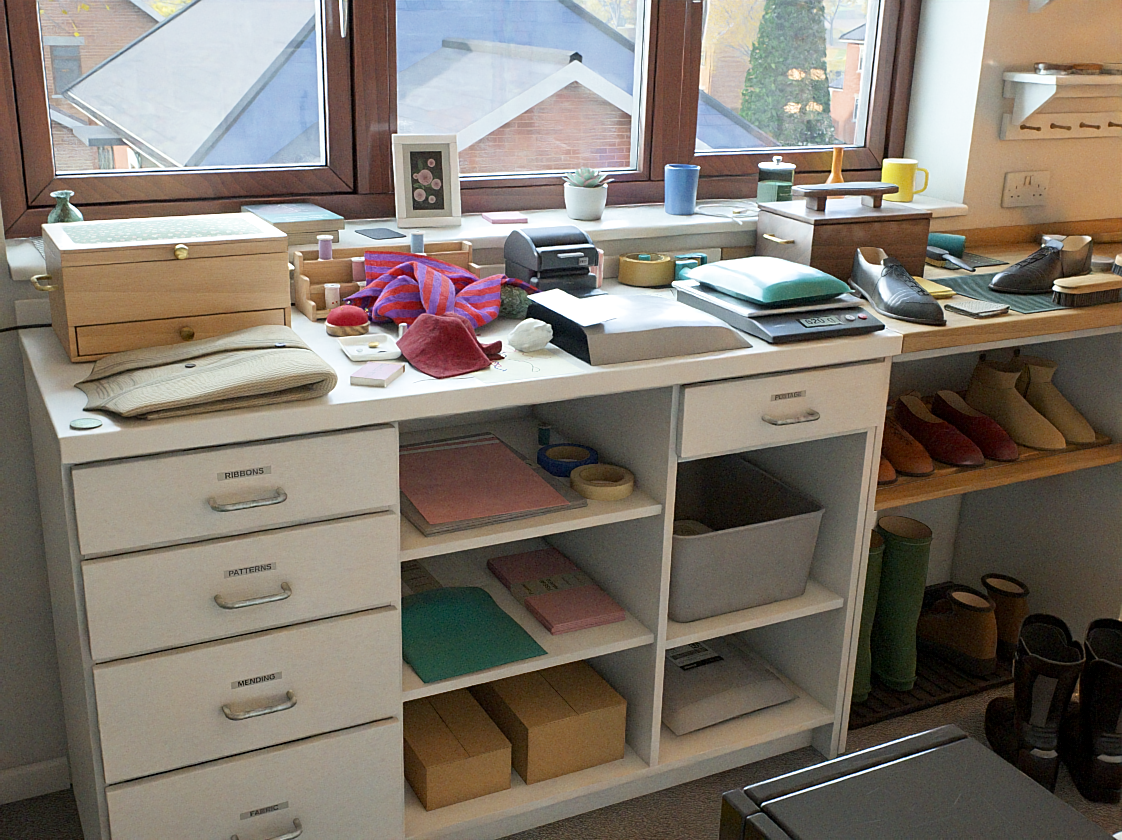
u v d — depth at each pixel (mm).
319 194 2486
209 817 1872
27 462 2152
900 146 3104
